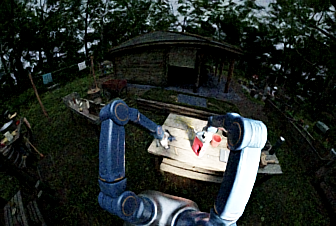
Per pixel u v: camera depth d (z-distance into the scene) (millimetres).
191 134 1081
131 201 230
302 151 881
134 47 3773
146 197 364
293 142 1272
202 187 1130
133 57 4293
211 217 160
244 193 143
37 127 1597
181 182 1222
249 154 169
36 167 712
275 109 2387
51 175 790
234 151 205
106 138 269
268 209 527
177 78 6239
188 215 250
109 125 283
